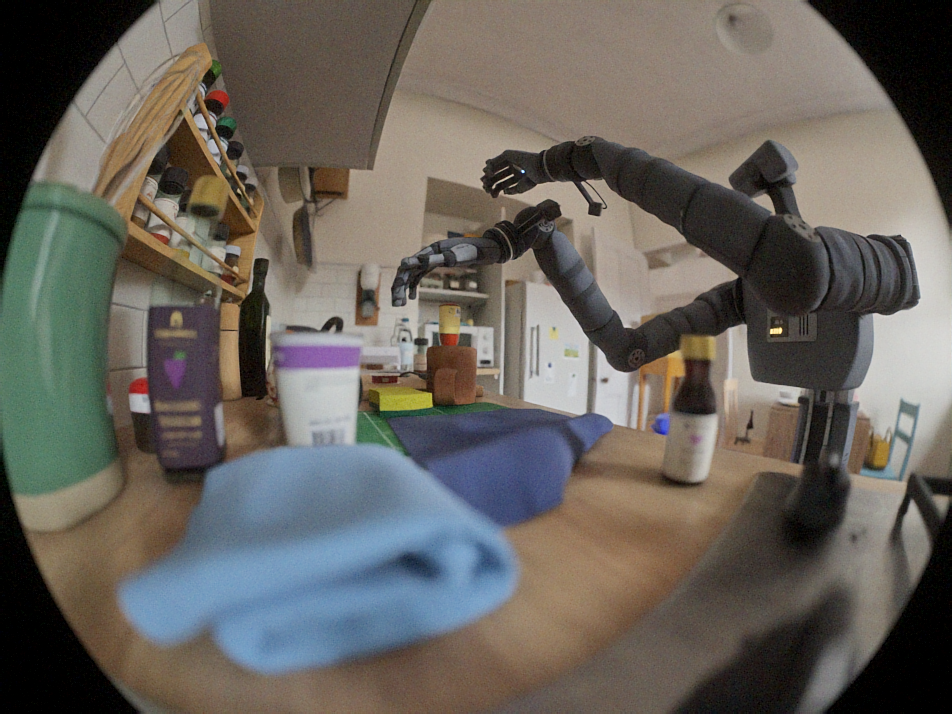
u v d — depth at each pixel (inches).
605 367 78.83
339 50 7.71
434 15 28.75
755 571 1.98
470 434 10.62
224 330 13.62
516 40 37.37
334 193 45.76
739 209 5.87
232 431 8.41
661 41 26.00
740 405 60.19
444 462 6.05
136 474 3.11
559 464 6.42
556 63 43.99
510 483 5.74
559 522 4.88
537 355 63.38
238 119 10.00
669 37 23.58
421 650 2.00
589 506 5.41
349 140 16.91
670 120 54.51
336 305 51.50
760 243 5.53
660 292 168.19
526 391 65.27
